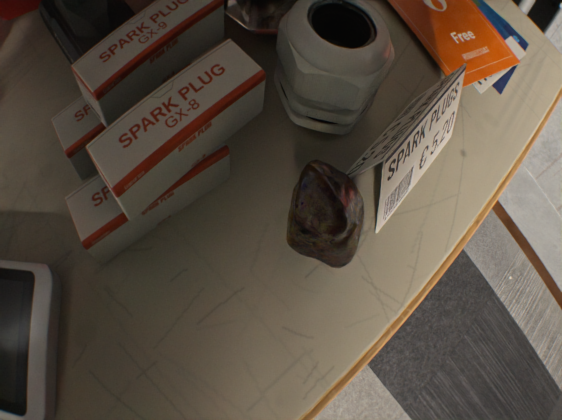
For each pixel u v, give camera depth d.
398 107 0.251
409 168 0.206
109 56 0.171
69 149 0.182
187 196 0.200
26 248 0.187
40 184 0.202
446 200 0.231
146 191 0.166
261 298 0.197
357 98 0.199
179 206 0.202
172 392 0.174
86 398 0.166
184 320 0.188
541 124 0.273
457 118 0.256
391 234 0.218
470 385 1.090
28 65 0.231
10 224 0.190
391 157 0.177
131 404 0.169
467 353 1.127
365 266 0.209
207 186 0.207
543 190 0.981
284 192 0.219
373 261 0.211
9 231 0.189
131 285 0.190
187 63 0.207
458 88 0.212
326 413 1.024
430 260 0.215
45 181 0.203
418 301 0.207
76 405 0.164
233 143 0.226
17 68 0.230
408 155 0.195
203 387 0.177
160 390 0.174
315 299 0.200
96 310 0.183
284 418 0.177
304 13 0.190
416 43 0.278
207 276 0.197
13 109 0.217
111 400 0.168
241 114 0.187
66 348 0.173
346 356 0.191
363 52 0.185
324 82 0.193
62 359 0.171
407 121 0.201
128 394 0.171
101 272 0.190
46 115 0.218
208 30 0.202
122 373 0.174
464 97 0.265
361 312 0.200
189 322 0.188
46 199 0.199
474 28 0.291
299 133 0.234
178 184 0.185
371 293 0.204
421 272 0.212
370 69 0.188
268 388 0.181
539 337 1.170
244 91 0.173
